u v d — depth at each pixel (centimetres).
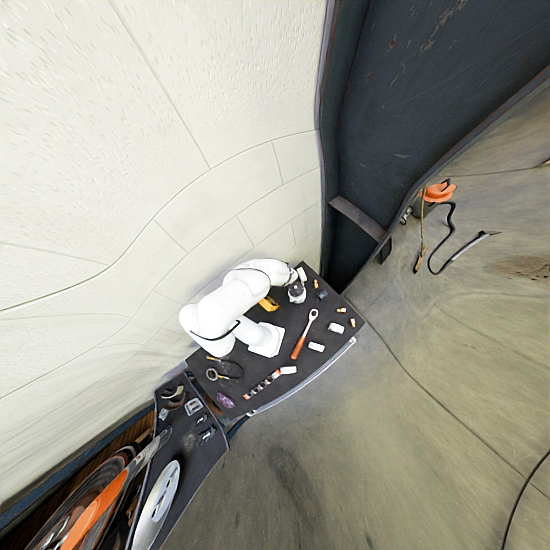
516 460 102.4
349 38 28.9
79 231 25.1
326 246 110.8
